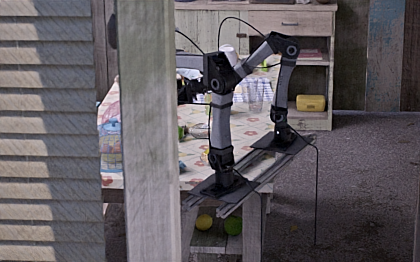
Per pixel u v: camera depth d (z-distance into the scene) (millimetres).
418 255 2554
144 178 1691
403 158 5627
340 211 4939
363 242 4602
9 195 1870
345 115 6369
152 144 1667
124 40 1605
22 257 1916
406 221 4817
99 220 1870
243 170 3458
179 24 5938
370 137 5967
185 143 3726
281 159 3481
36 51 1766
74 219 1875
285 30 5870
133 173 1689
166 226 1720
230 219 3654
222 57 3110
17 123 1818
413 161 5580
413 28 6130
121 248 4572
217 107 3098
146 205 1709
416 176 5366
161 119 1649
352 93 6320
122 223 4834
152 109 1644
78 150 1824
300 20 5839
